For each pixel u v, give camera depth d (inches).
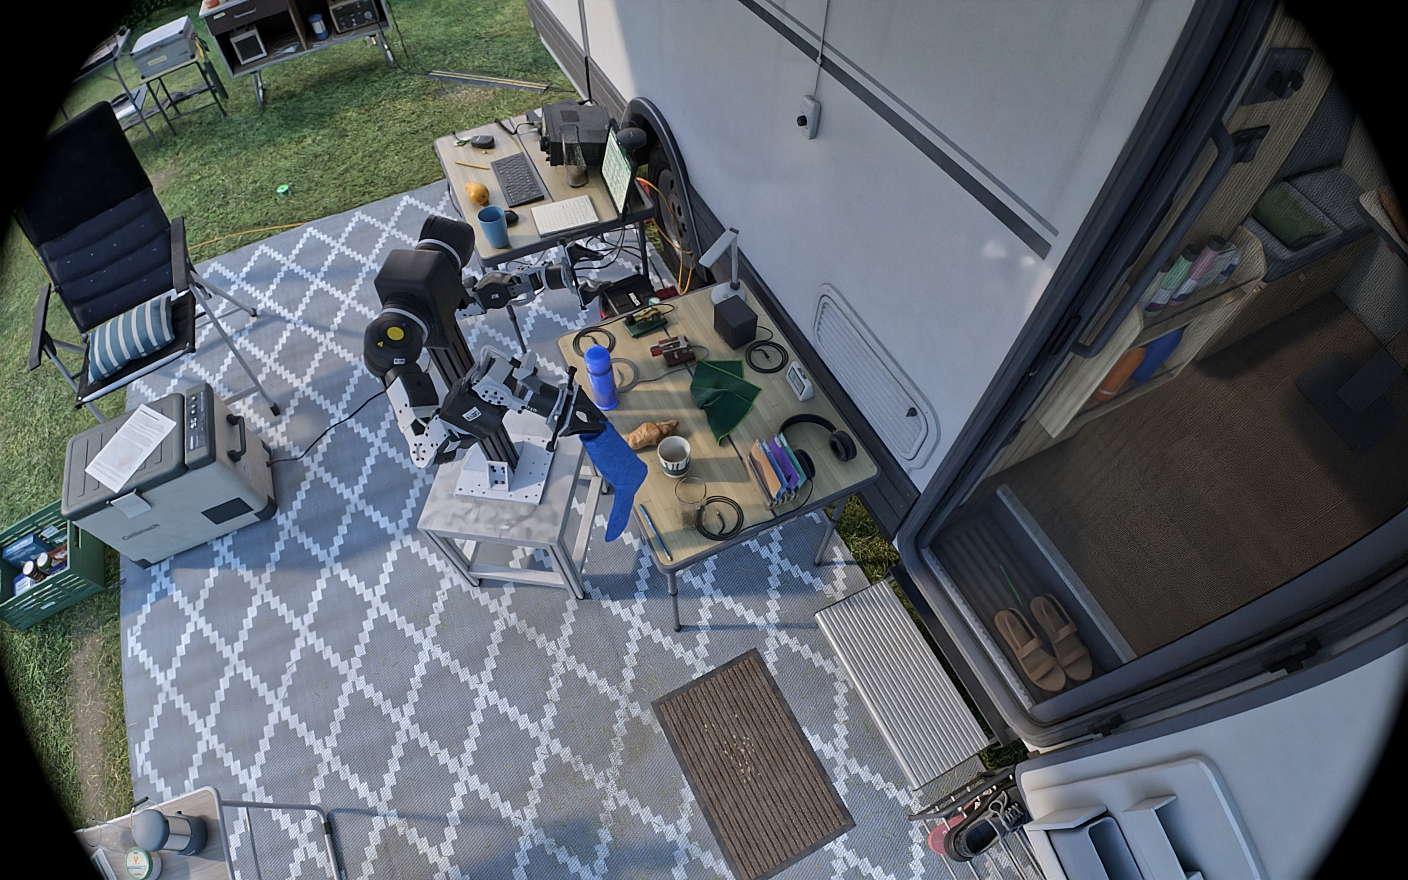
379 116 146.84
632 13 82.78
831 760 73.98
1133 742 40.52
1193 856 35.24
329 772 71.90
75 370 104.36
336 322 110.13
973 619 65.65
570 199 84.92
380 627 81.66
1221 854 32.82
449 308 50.11
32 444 96.05
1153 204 31.64
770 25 54.83
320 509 90.56
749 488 62.26
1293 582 30.97
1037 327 40.46
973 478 56.33
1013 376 44.17
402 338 45.11
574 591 81.97
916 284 50.83
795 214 64.41
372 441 96.88
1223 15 22.80
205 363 105.35
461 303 53.89
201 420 78.24
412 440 44.32
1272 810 29.59
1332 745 25.52
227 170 136.94
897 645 72.30
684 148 84.78
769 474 59.79
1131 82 28.33
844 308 61.56
